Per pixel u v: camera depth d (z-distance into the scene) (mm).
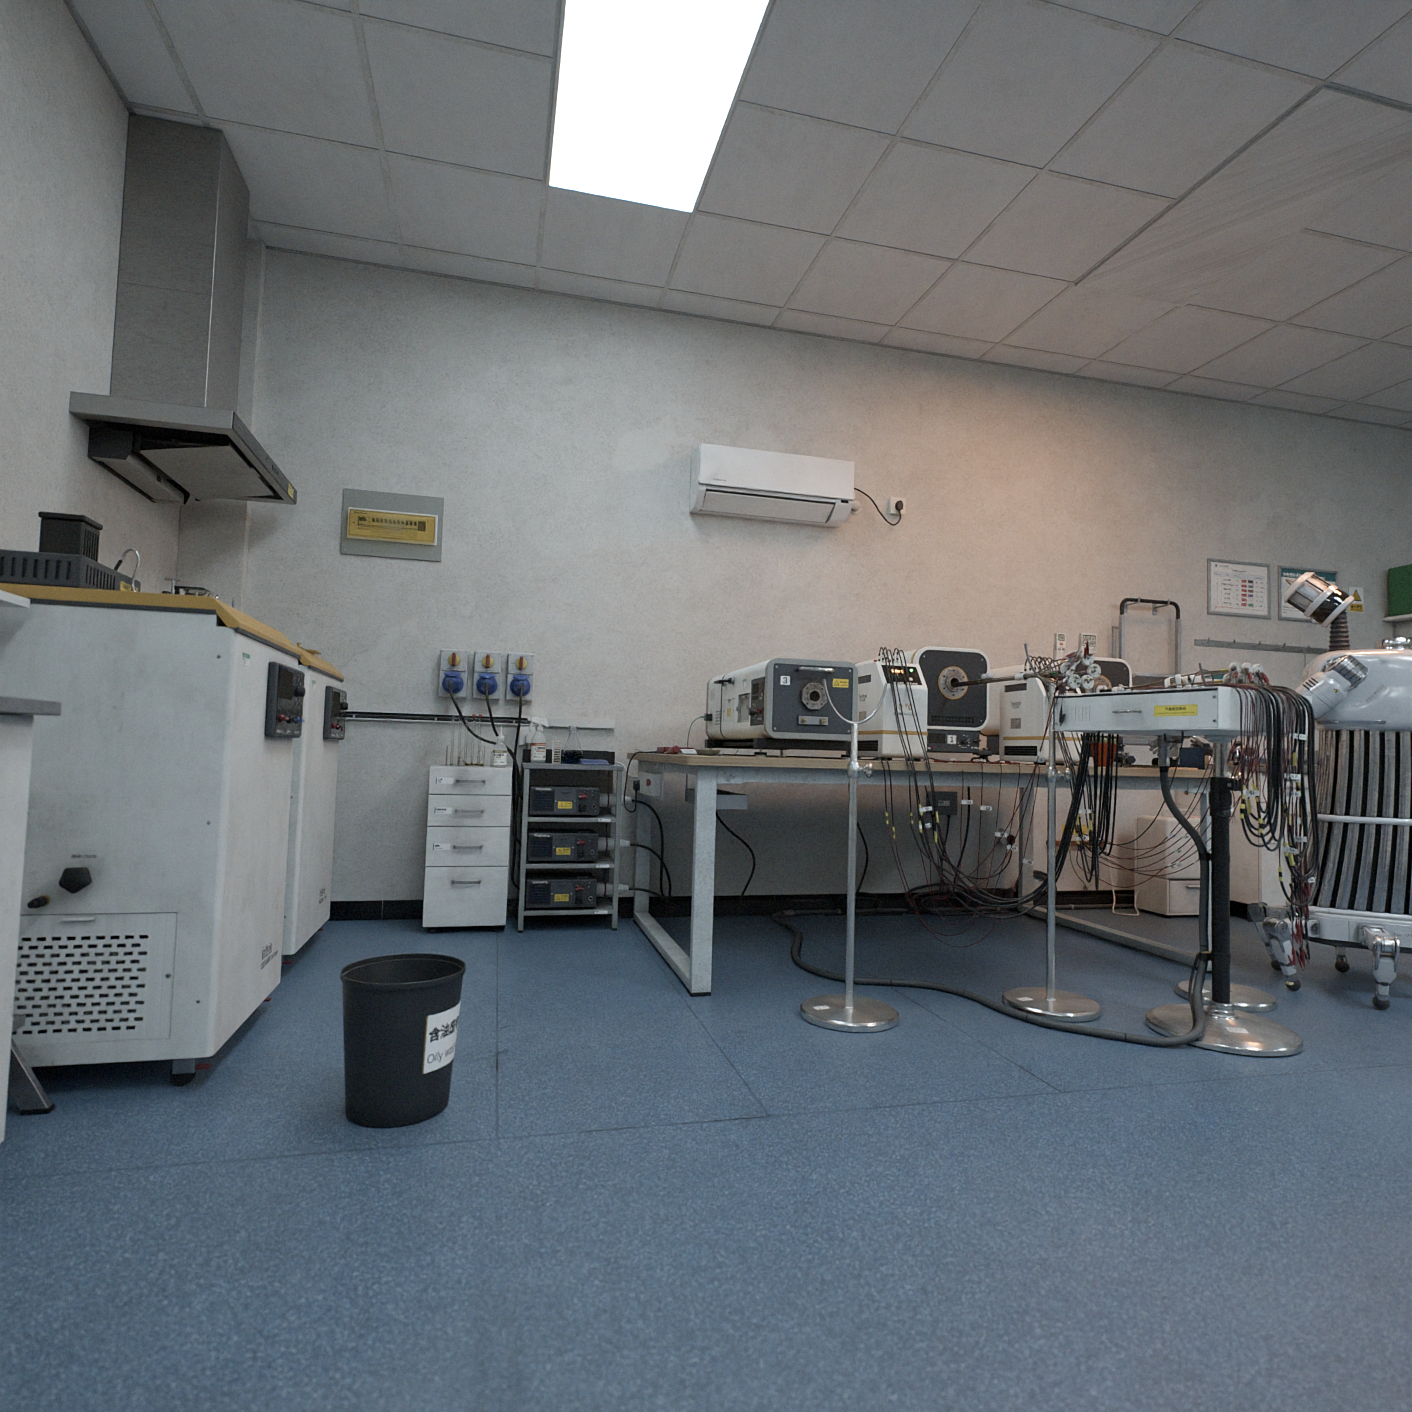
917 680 3099
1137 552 4825
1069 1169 1629
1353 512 5235
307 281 3786
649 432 4146
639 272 3858
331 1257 1284
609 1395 1026
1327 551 5170
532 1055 2148
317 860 3104
